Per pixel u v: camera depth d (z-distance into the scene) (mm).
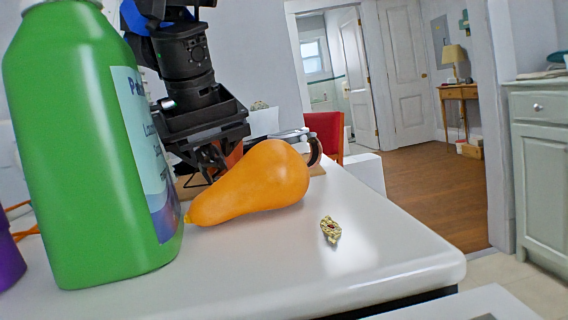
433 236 211
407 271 185
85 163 222
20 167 588
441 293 190
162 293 207
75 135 219
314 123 2168
